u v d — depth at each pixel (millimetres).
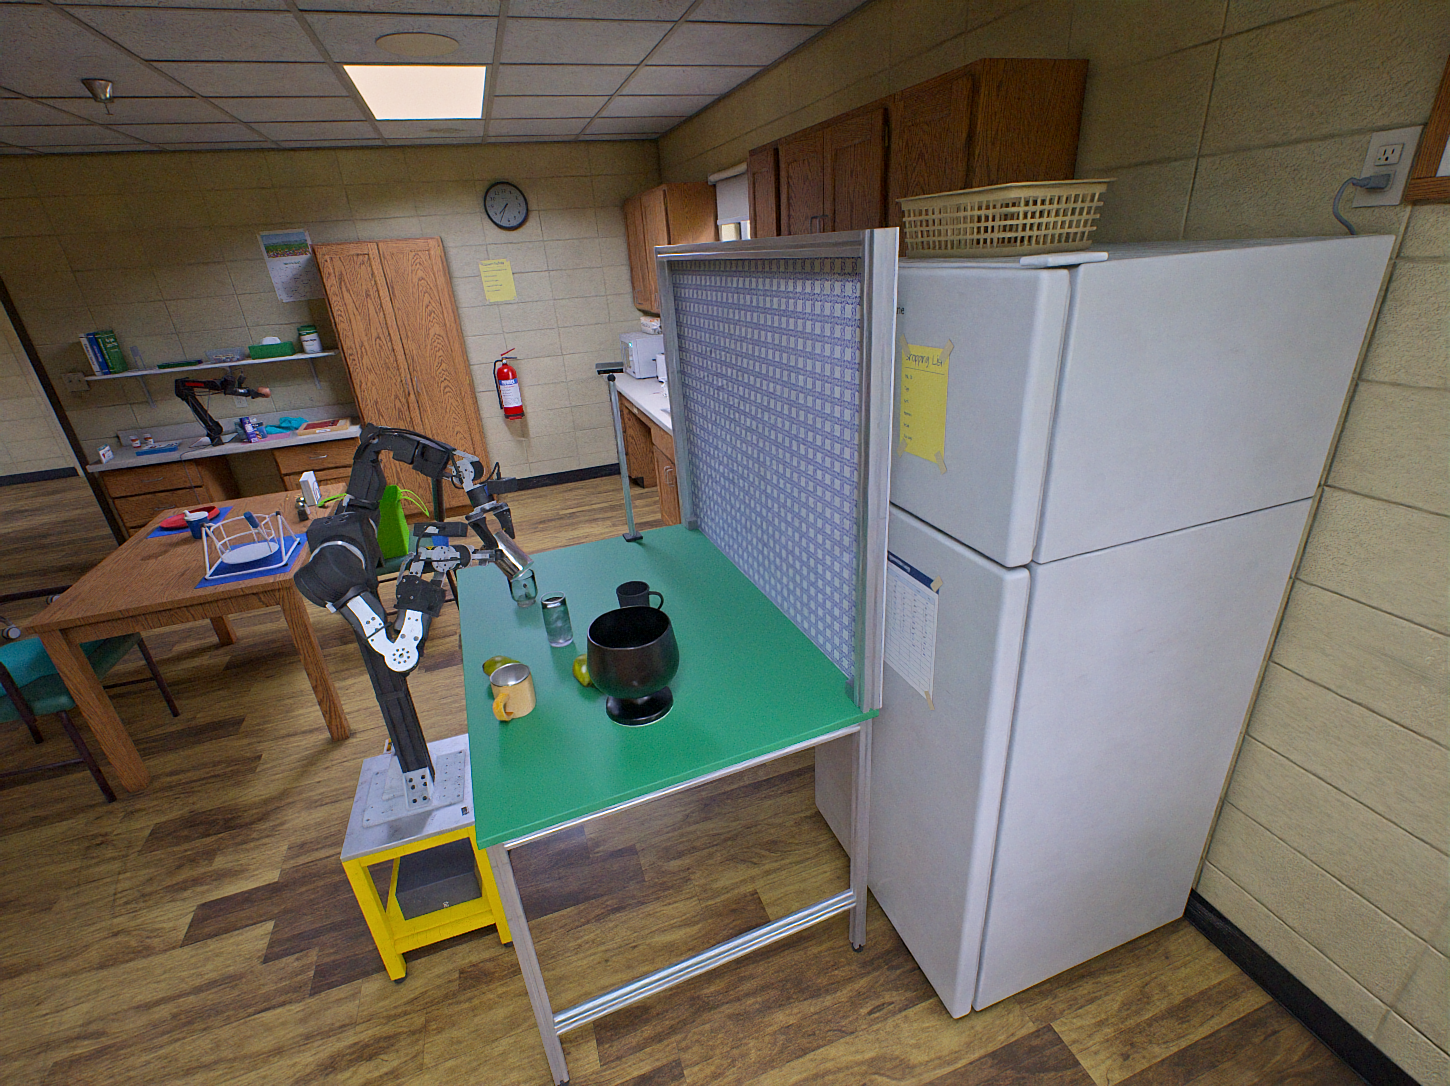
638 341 4888
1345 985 1464
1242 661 1425
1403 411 1178
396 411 4645
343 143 4242
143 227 4163
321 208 4422
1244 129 1325
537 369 5241
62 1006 1800
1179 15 1397
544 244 4937
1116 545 1167
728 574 2103
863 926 1756
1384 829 1334
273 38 2272
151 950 1934
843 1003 1677
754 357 1684
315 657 2586
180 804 2467
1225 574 1292
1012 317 977
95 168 3994
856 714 1450
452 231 4715
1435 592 1186
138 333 4345
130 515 4291
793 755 2494
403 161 4476
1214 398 1105
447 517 5057
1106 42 1557
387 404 4610
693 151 4274
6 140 3497
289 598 2475
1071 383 993
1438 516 1161
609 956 1828
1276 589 1369
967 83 1552
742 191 3626
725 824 2218
